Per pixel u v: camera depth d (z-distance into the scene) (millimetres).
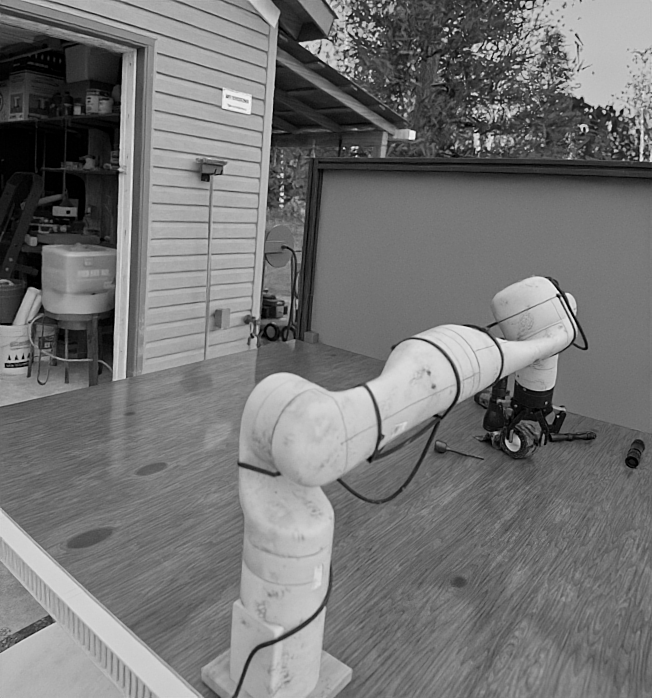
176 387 1526
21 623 1762
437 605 756
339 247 2023
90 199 5076
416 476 1124
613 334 1473
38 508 915
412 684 622
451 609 749
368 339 1965
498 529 953
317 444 514
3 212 4806
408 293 1854
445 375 624
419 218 1814
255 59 3631
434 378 615
